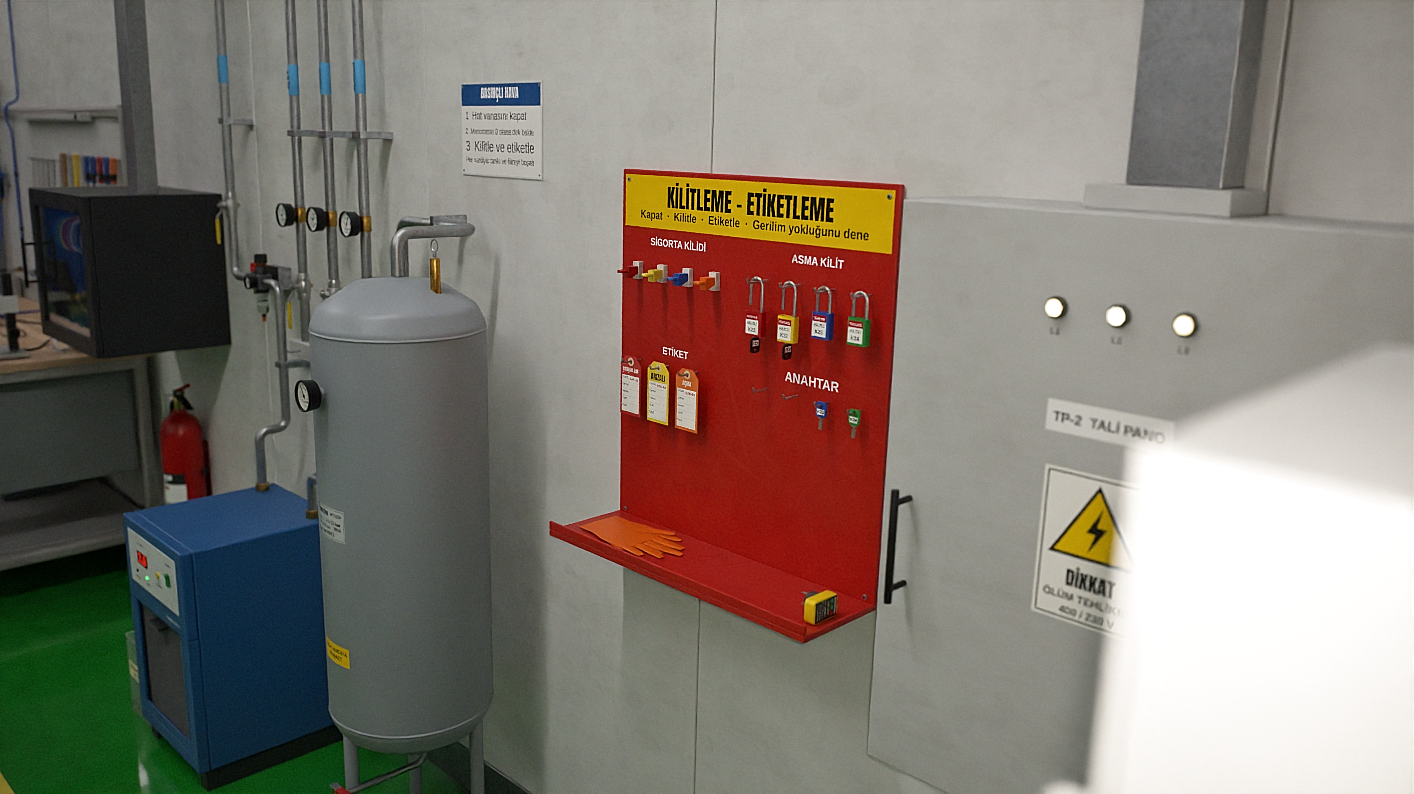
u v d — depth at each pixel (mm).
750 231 1969
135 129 3406
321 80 2836
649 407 2185
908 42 1704
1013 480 1442
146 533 2923
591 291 2325
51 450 4052
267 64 3229
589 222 2299
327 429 2277
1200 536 407
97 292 3370
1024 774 1491
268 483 3271
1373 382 556
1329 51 1301
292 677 3044
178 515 3042
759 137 1942
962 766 1562
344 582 2332
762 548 2057
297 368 3362
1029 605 1450
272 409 3532
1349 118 1296
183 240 3520
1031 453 1418
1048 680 1445
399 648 2341
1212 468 401
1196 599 411
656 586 2309
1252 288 1200
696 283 2004
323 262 3149
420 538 2301
